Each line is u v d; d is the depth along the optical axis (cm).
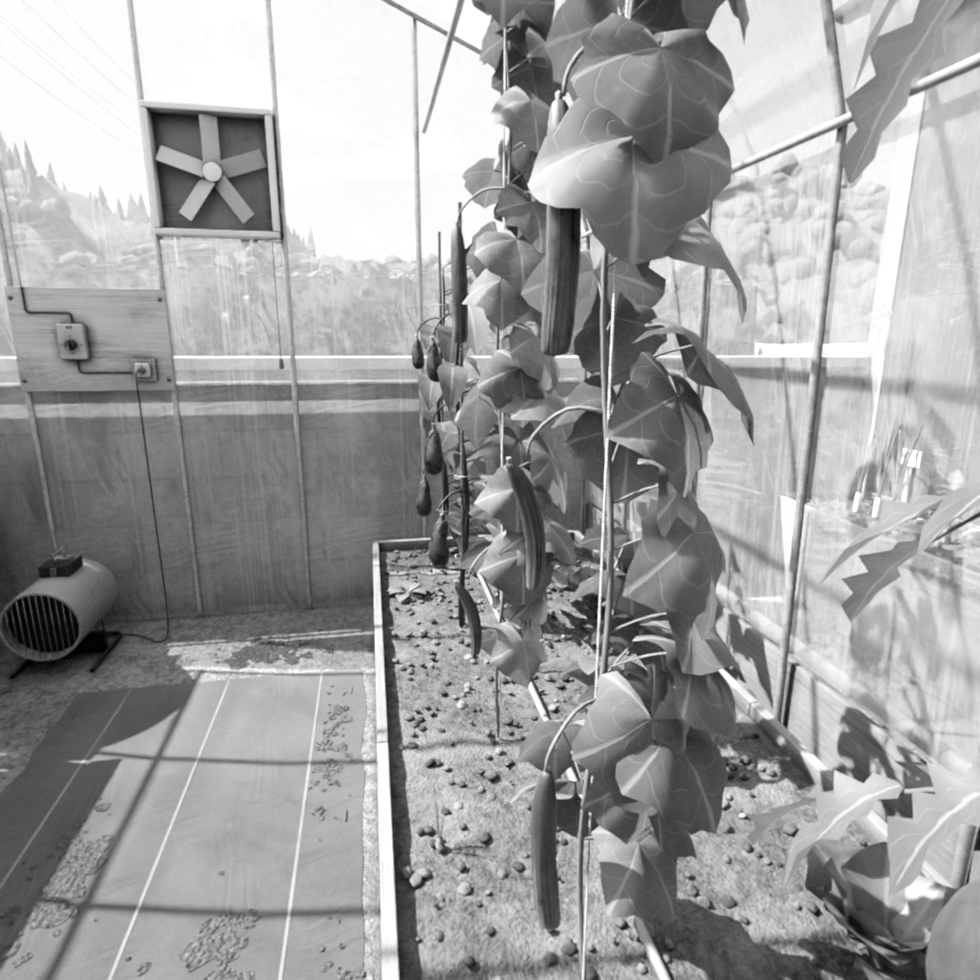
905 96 26.3
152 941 129.1
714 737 136.0
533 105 101.3
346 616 277.3
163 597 279.5
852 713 133.0
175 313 277.4
